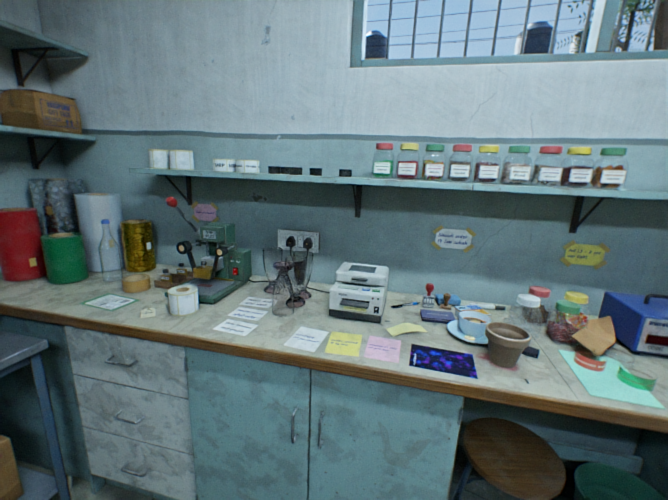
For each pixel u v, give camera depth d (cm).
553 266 128.0
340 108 132.6
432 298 127.2
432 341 103.1
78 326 109.2
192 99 146.2
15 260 136.0
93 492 135.5
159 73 146.9
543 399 78.7
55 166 167.0
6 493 116.1
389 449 94.5
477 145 124.3
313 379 94.9
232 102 142.3
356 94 130.0
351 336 104.0
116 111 156.4
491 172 112.8
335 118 134.0
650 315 96.5
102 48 150.5
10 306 115.1
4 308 115.6
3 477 114.7
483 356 95.8
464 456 156.3
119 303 121.1
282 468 105.6
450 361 92.3
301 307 124.3
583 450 135.6
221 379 102.8
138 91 151.3
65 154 169.0
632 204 117.2
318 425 93.9
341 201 141.4
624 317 104.4
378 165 120.2
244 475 110.2
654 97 108.8
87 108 159.7
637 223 118.2
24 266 138.0
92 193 154.9
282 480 106.8
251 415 103.4
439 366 89.7
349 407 94.3
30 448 145.3
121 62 149.9
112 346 113.0
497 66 116.9
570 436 142.1
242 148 146.2
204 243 139.8
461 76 120.2
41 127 139.4
